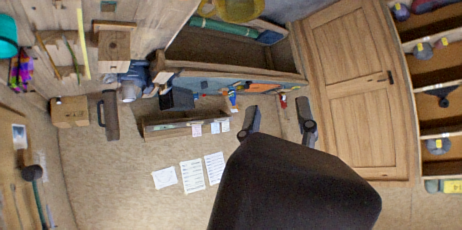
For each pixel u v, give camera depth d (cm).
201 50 187.3
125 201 122.7
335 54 189.9
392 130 152.3
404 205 136.9
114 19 39.1
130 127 134.5
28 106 53.9
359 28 163.8
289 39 216.1
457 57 92.8
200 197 164.9
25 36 28.6
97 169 113.4
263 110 235.3
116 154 124.5
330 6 181.1
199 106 178.1
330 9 181.9
